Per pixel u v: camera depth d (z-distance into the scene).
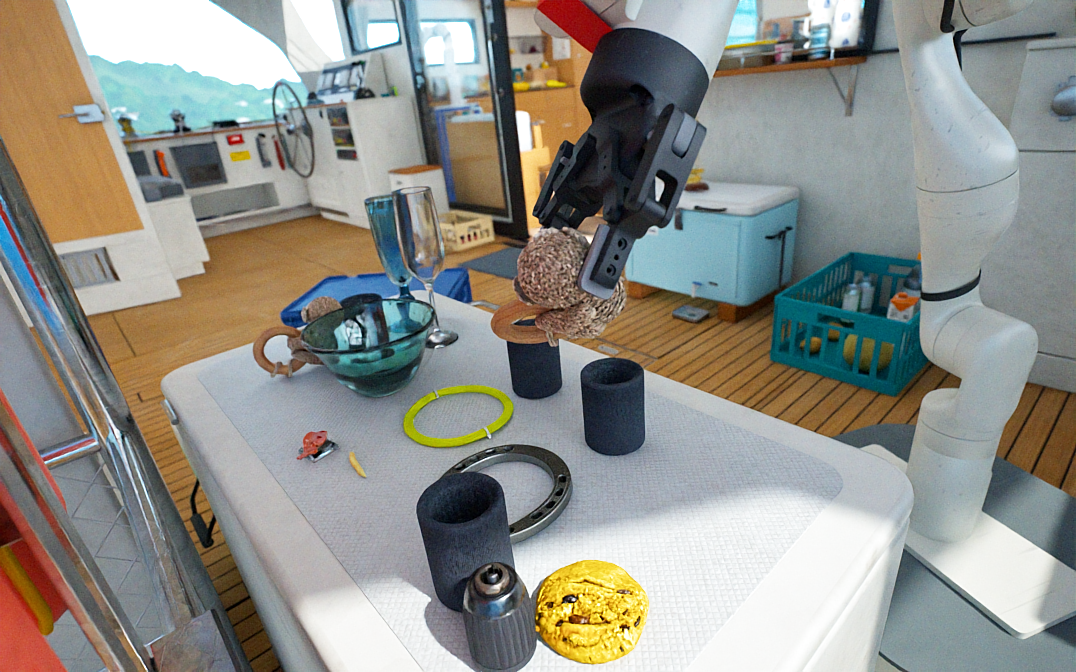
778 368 1.894
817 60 1.957
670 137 0.287
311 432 0.579
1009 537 0.780
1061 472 1.324
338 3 4.584
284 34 5.355
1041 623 0.662
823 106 2.154
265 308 2.977
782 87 2.241
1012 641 0.656
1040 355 1.633
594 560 0.414
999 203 0.584
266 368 0.733
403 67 4.203
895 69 1.943
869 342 1.734
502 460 0.536
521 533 0.439
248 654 1.084
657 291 2.664
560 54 5.939
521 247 3.621
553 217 0.382
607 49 0.327
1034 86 1.446
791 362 1.889
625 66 0.317
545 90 5.715
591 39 0.346
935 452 0.745
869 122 2.057
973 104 0.571
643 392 0.519
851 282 2.229
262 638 1.114
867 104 2.042
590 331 0.372
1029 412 1.545
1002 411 0.694
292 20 5.369
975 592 0.707
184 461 1.716
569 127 6.056
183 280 3.653
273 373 0.735
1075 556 0.754
